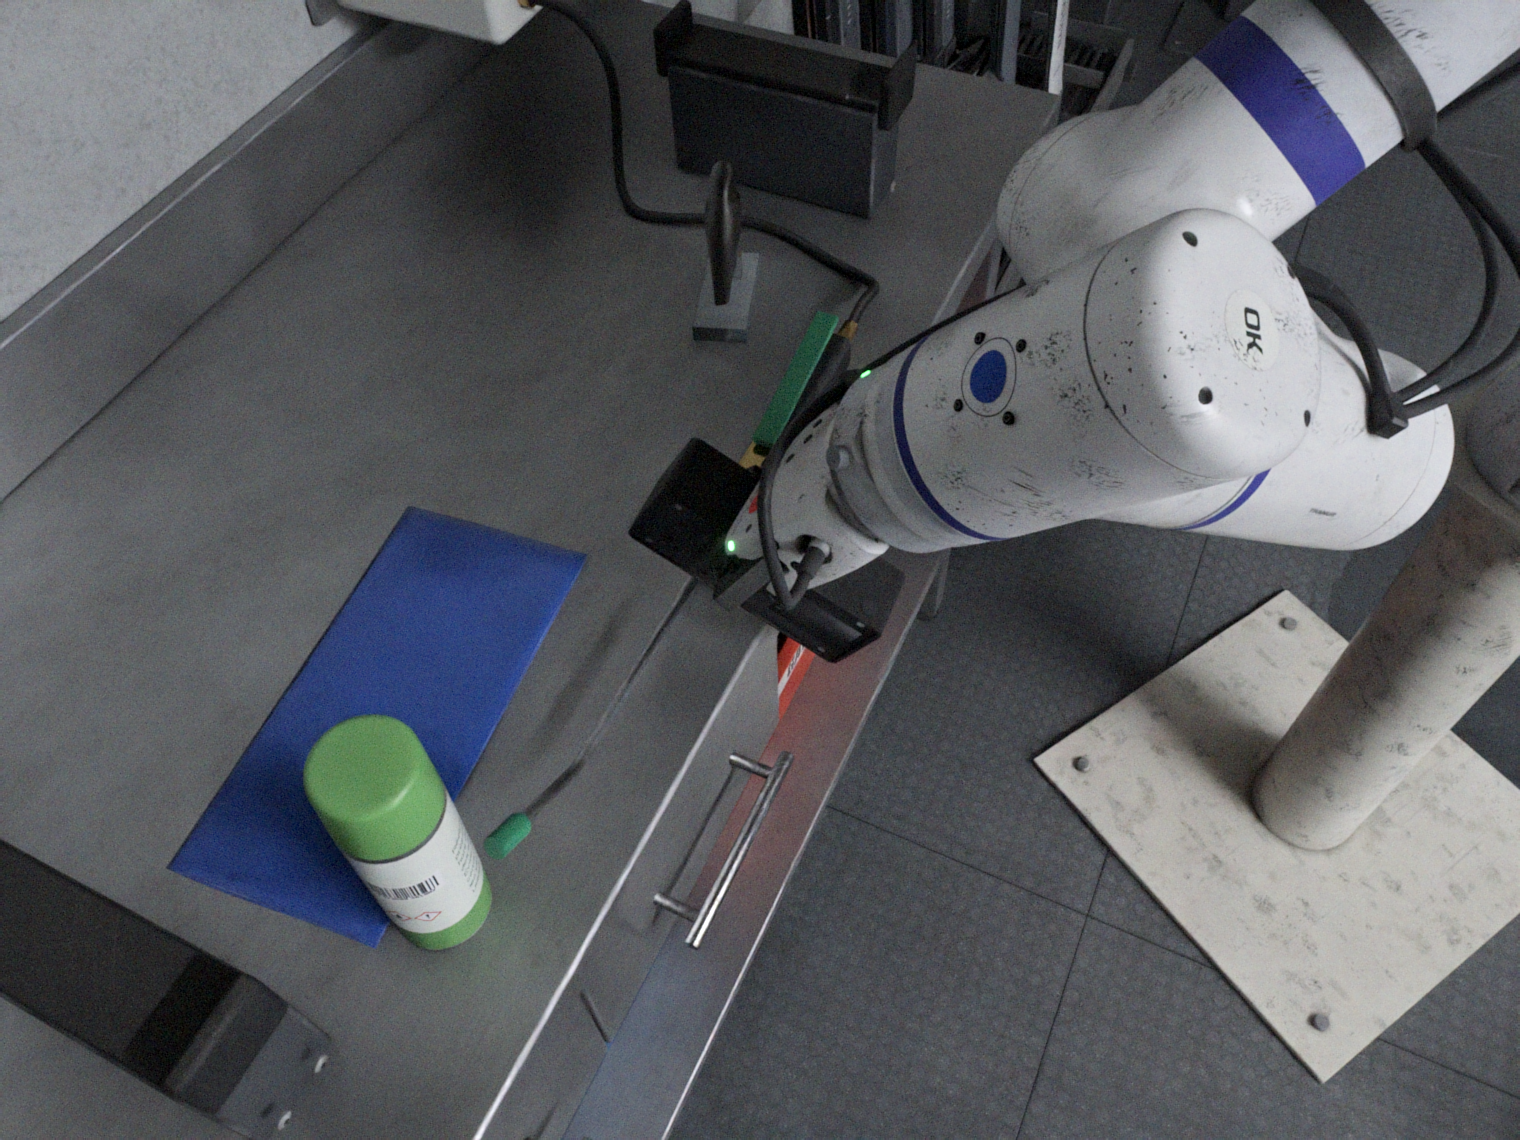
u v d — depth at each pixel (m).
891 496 0.520
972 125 1.134
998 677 1.803
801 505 0.581
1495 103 2.645
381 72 1.101
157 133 0.928
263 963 0.672
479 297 1.008
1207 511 0.487
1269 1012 1.485
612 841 0.710
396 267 1.035
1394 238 2.382
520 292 1.010
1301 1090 1.443
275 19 0.996
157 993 0.550
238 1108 0.576
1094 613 1.867
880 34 1.565
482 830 0.717
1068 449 0.433
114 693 0.783
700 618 0.804
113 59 0.873
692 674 0.778
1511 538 1.078
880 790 1.698
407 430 0.917
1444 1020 1.486
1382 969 1.512
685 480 0.685
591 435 0.908
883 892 1.608
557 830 0.715
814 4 1.366
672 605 0.780
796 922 1.587
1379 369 0.498
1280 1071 1.457
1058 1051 1.479
